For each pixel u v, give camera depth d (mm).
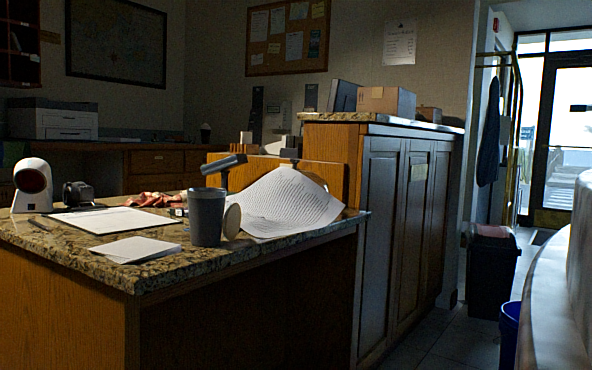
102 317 739
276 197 1205
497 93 3398
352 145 1429
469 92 2399
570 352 237
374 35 2670
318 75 2926
